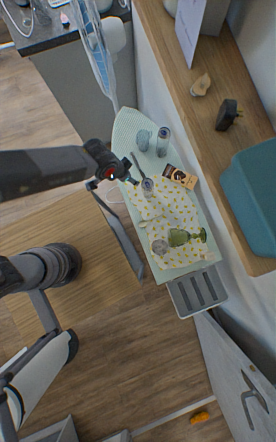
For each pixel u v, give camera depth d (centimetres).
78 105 130.5
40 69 101.8
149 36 43.9
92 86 121.1
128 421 161.9
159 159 90.2
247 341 112.8
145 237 87.0
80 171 29.6
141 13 43.7
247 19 38.3
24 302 80.9
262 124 41.0
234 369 86.9
